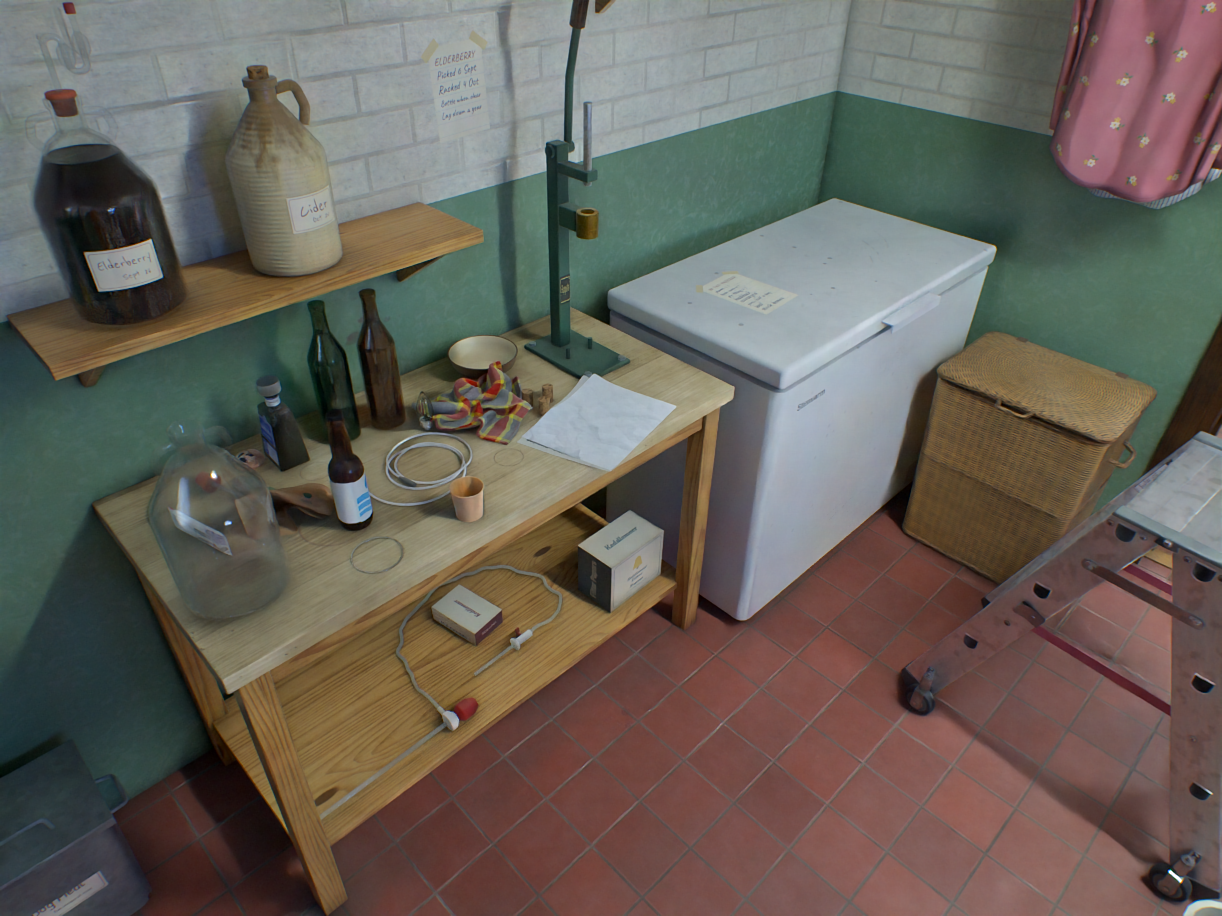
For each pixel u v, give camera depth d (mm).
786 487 2081
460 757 1977
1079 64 1950
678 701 2116
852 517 2532
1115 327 2331
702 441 1929
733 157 2418
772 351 1868
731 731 2046
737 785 1928
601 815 1863
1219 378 2187
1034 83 2229
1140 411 2159
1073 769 1974
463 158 1765
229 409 1634
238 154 1307
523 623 2112
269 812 1858
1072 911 1707
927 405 2574
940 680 2052
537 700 2113
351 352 1778
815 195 2826
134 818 1842
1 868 1443
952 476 2426
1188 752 1616
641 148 2132
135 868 1642
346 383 1803
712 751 2000
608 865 1772
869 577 2489
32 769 1598
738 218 2567
